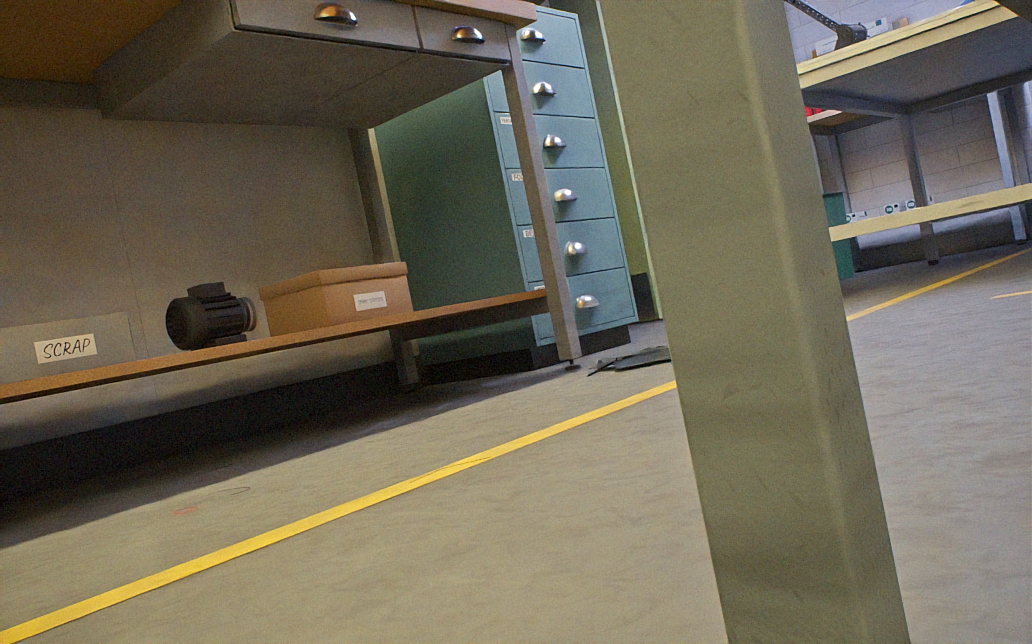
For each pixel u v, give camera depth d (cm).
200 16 154.6
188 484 135.0
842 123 485.9
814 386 21.5
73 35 162.8
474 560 58.7
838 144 490.9
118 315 147.9
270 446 169.8
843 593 21.7
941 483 54.5
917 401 82.4
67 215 188.7
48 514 133.3
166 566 77.2
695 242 22.9
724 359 22.9
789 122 22.5
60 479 179.4
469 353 245.3
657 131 23.2
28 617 68.6
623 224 397.9
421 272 253.1
